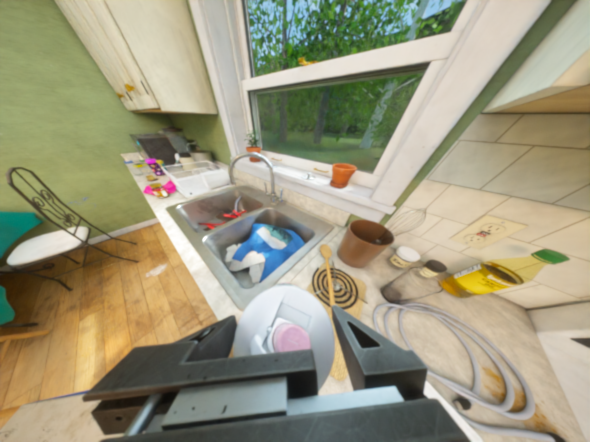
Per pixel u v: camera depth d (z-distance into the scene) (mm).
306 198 726
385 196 462
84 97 1104
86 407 291
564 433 227
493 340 325
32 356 839
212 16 569
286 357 53
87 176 1312
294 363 51
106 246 1559
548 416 240
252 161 896
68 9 769
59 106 1052
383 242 435
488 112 258
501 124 265
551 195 271
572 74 95
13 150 1016
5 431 266
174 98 701
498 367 285
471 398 243
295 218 706
